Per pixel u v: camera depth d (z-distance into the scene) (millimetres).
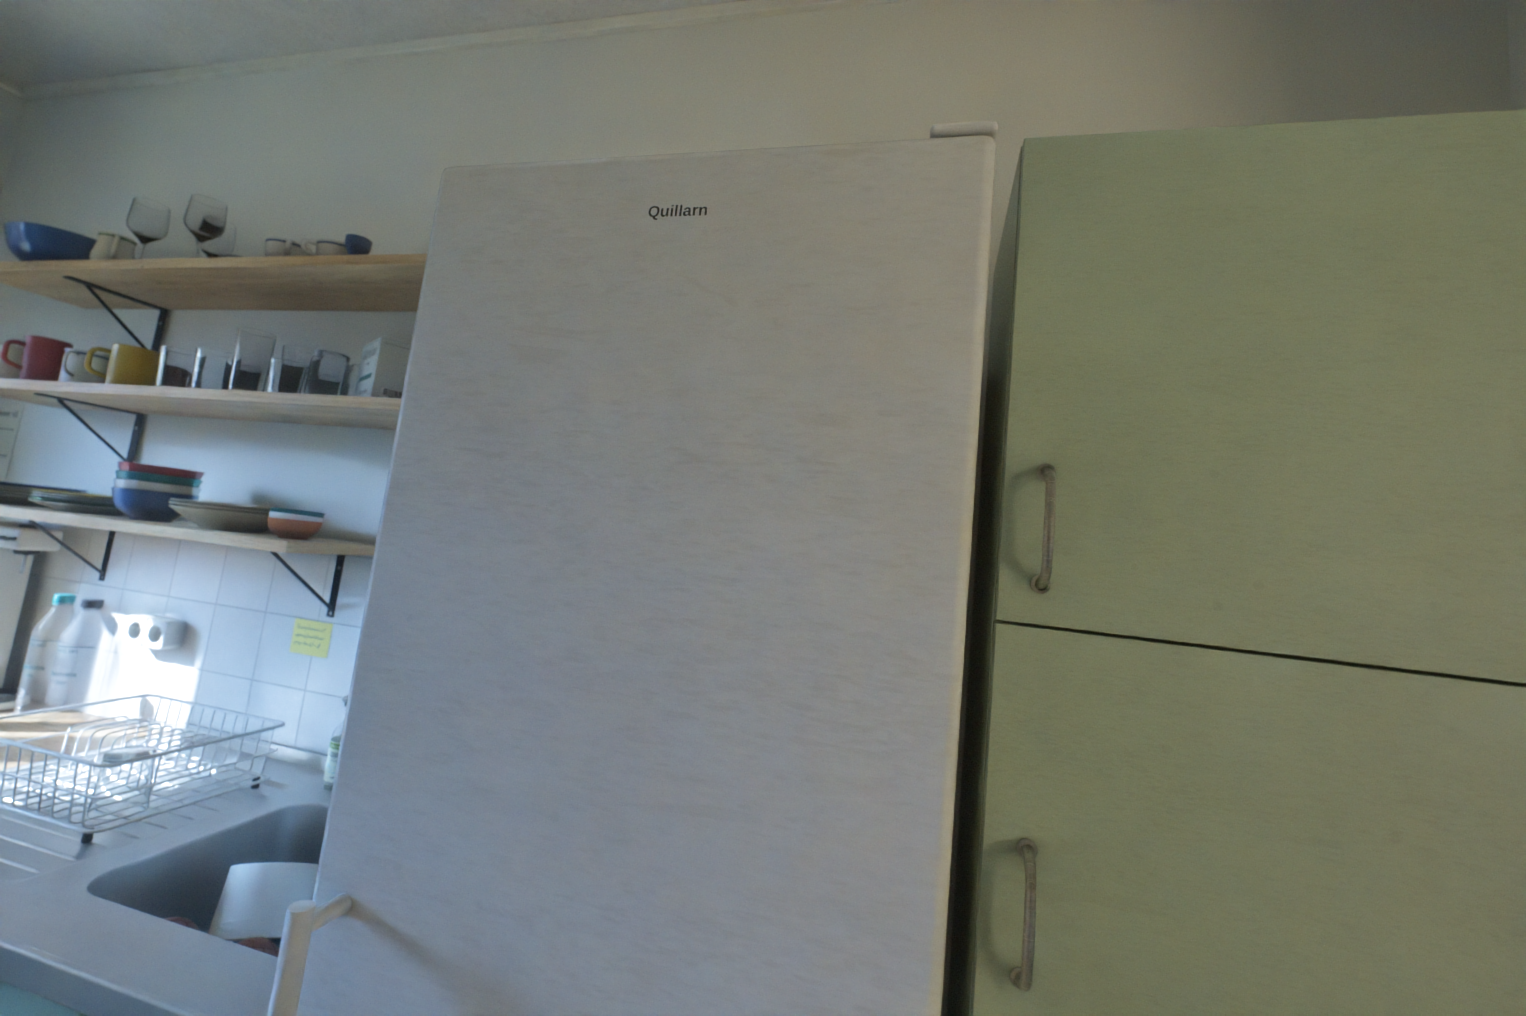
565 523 643
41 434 1801
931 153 607
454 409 695
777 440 602
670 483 622
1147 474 741
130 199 1854
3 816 1088
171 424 1686
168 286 1543
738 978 542
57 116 1992
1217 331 745
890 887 524
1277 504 706
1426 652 656
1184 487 730
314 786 1319
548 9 1511
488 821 617
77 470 1746
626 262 670
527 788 612
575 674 617
